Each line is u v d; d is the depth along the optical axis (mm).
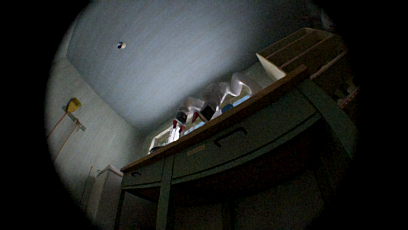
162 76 1948
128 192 745
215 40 1600
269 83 1311
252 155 326
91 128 1672
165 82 2017
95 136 1690
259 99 393
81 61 1525
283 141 284
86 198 902
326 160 450
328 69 490
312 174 479
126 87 2036
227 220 573
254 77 1582
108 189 674
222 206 681
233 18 1365
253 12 1264
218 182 481
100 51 1508
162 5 1206
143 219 734
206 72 1922
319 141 341
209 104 687
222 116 460
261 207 573
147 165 662
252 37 1531
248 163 332
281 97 373
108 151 1812
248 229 493
